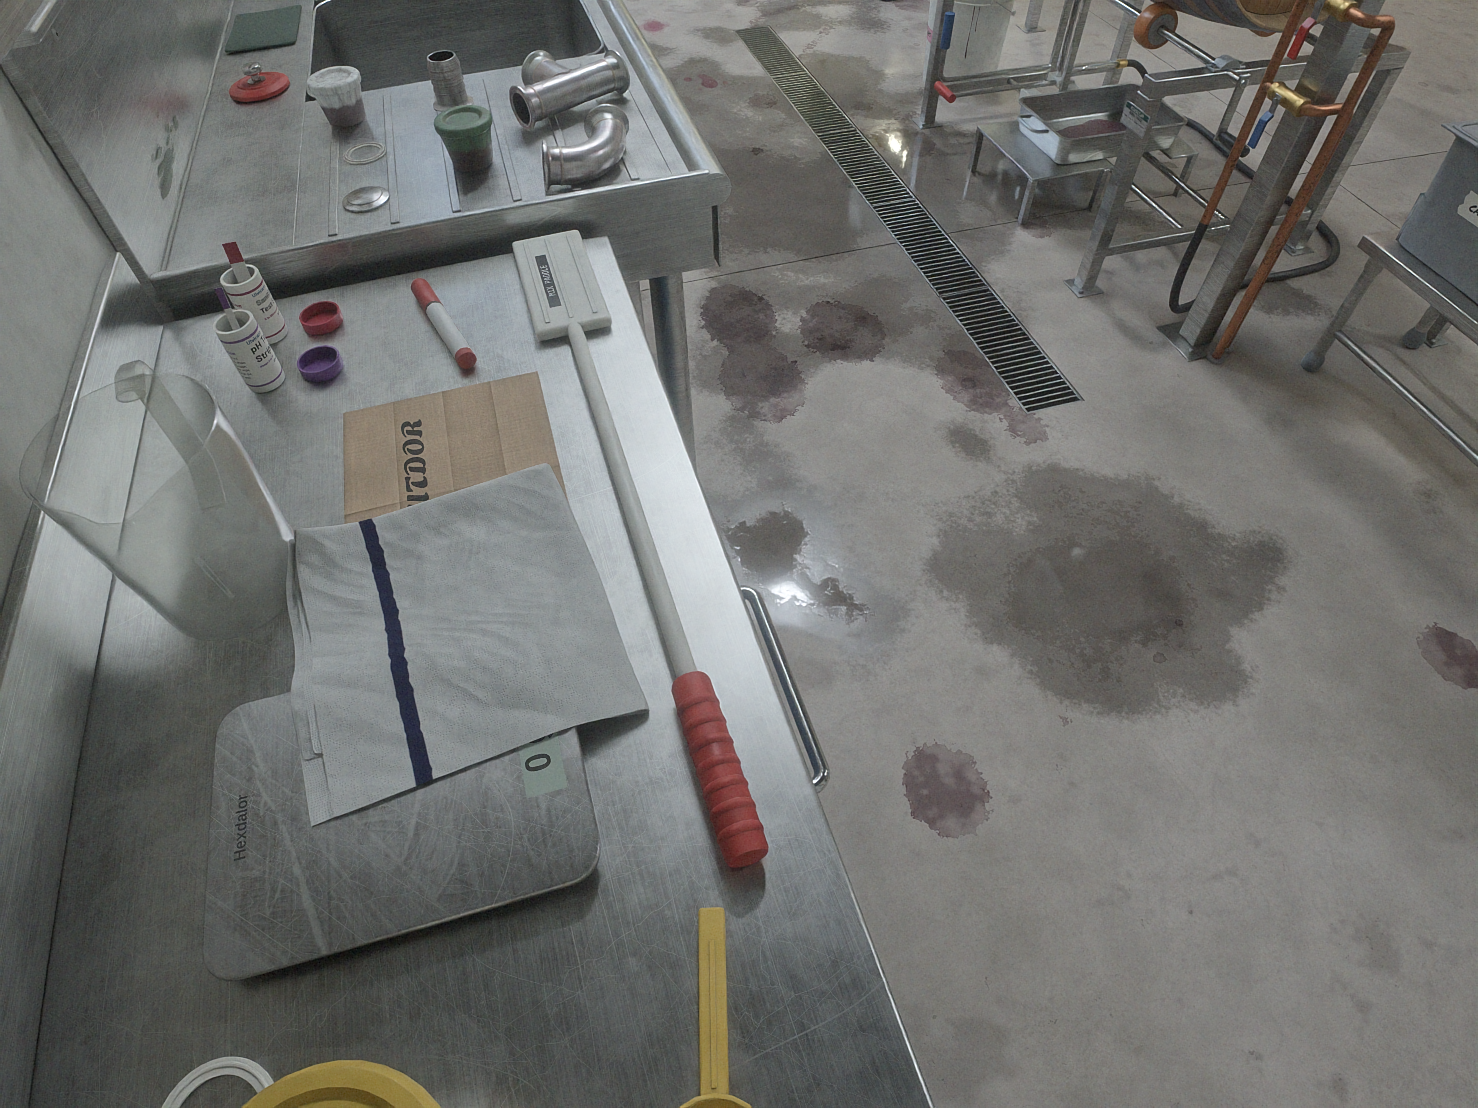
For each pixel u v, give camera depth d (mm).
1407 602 1607
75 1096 401
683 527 621
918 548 1711
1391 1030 1156
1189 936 1248
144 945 447
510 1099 402
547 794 480
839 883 464
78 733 518
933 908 1284
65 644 527
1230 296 1967
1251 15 1809
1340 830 1338
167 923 454
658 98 984
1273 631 1574
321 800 478
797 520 1761
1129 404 1960
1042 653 1556
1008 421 1930
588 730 523
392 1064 412
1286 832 1339
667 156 918
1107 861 1321
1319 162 1628
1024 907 1282
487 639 539
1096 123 2513
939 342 2106
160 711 535
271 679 549
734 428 1931
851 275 2286
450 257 852
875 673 1538
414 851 460
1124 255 2332
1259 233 1827
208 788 503
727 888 463
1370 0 1434
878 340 2114
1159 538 1715
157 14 935
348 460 664
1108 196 2022
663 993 431
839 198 2530
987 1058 1157
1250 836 1338
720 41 3270
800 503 1789
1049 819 1365
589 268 802
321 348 742
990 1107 1120
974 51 2818
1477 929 1234
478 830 467
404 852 460
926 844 1345
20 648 483
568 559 590
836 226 2435
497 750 494
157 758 515
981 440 1894
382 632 556
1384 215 2463
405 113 1001
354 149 946
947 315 2173
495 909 458
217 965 424
